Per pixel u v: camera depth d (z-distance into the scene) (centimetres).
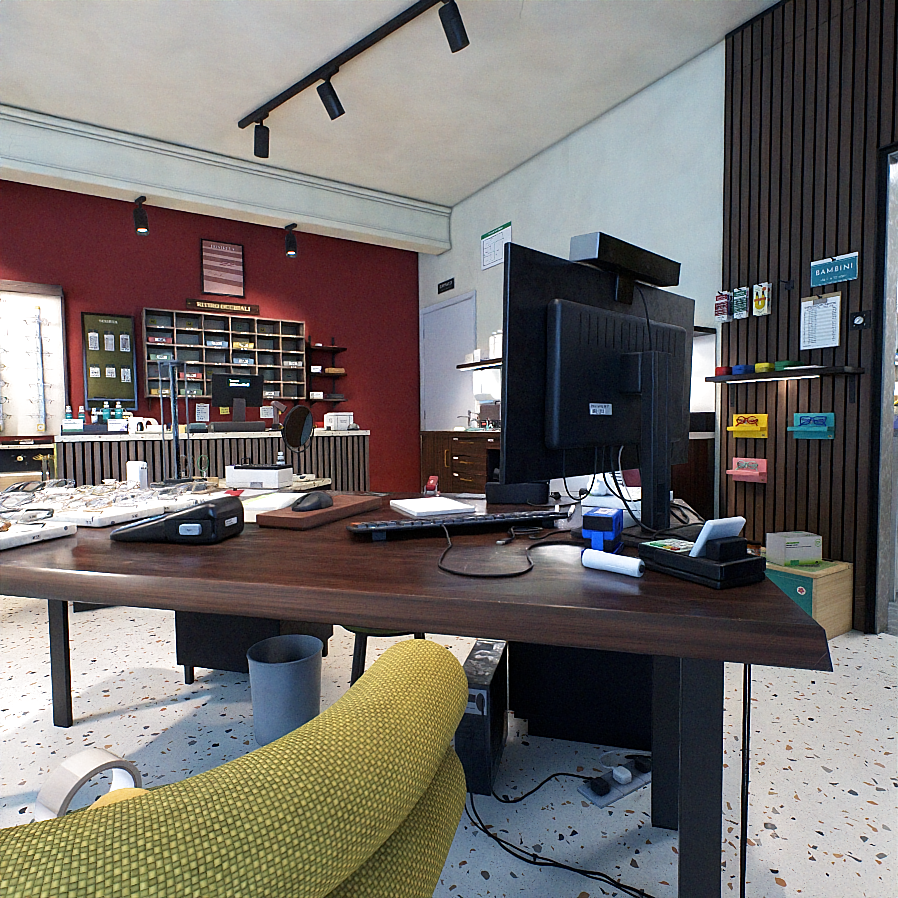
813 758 159.0
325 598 72.5
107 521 119.7
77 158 376.7
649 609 63.8
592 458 103.9
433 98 350.5
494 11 276.8
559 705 167.2
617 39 298.0
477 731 142.9
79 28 285.7
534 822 134.7
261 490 182.8
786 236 272.9
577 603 66.2
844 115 250.3
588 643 62.4
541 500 145.9
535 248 431.5
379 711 41.6
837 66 252.0
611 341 100.4
